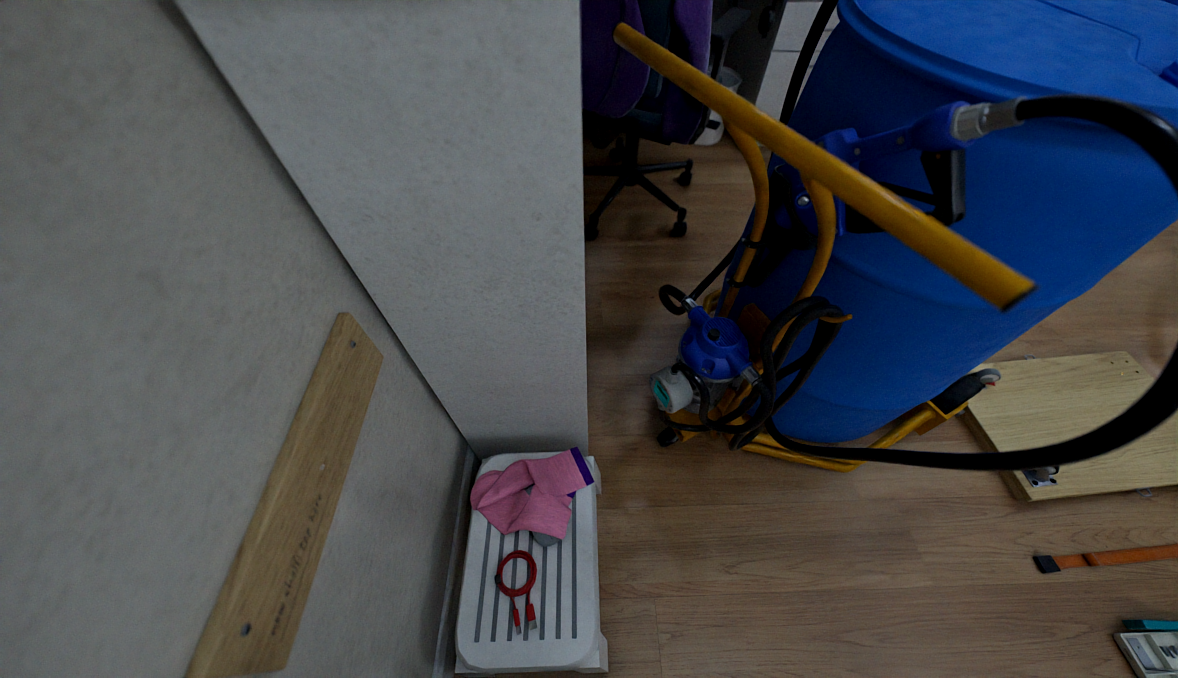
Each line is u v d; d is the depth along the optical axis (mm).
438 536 808
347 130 363
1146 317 1393
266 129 360
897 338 661
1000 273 264
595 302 1417
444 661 787
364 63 321
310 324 445
